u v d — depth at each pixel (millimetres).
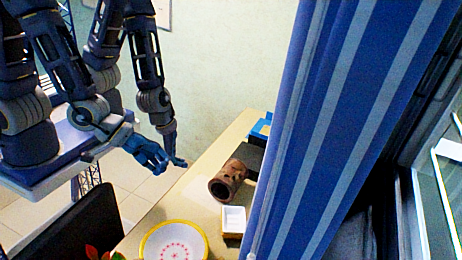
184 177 1228
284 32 1539
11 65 657
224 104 1927
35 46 560
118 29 837
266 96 1763
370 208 715
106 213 975
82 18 2114
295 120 378
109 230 1013
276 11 1506
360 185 347
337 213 371
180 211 1076
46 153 811
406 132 768
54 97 1118
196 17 1718
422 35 239
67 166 868
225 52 1744
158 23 1835
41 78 1183
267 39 1596
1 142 749
